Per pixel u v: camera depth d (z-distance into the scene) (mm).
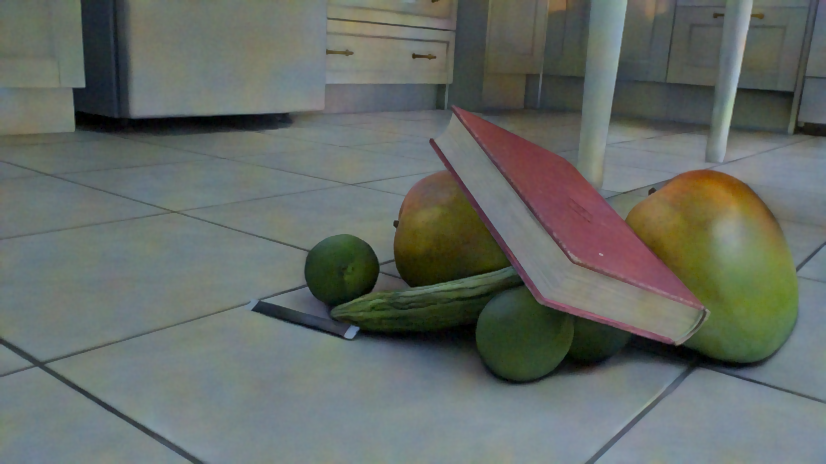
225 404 446
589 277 426
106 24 1585
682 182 546
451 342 562
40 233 805
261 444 404
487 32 2740
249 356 516
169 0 1601
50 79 1507
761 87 2648
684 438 436
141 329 553
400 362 520
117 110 1625
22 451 385
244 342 540
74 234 804
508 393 482
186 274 688
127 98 1583
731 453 422
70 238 787
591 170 1160
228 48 1748
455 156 538
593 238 462
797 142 2345
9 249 736
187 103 1688
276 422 428
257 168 1290
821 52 2496
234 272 702
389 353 535
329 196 1083
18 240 769
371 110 2579
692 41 2776
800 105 2572
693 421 458
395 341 557
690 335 490
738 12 1621
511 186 468
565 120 2679
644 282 445
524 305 478
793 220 1098
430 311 543
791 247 927
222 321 578
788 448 431
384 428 428
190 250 767
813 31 2501
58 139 1504
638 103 3003
